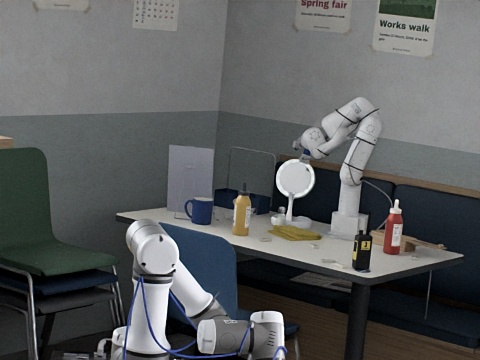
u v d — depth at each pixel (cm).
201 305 232.6
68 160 506.8
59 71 494.3
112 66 518.2
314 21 542.6
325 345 497.0
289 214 478.7
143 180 546.2
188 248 420.7
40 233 485.0
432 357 466.2
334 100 538.8
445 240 501.8
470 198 495.4
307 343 502.6
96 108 514.7
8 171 473.8
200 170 480.9
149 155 546.6
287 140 556.3
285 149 557.3
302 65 548.3
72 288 449.4
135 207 545.0
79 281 453.9
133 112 533.5
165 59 544.4
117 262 466.6
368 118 456.1
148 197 550.9
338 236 465.3
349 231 467.1
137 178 542.8
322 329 497.4
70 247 479.2
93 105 513.0
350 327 446.3
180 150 477.9
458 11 498.3
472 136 498.0
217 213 496.3
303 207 545.5
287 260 423.1
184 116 561.5
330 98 540.1
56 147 500.0
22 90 480.3
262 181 566.8
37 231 484.1
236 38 570.9
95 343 537.3
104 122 520.0
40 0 479.9
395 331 473.4
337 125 464.9
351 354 447.0
